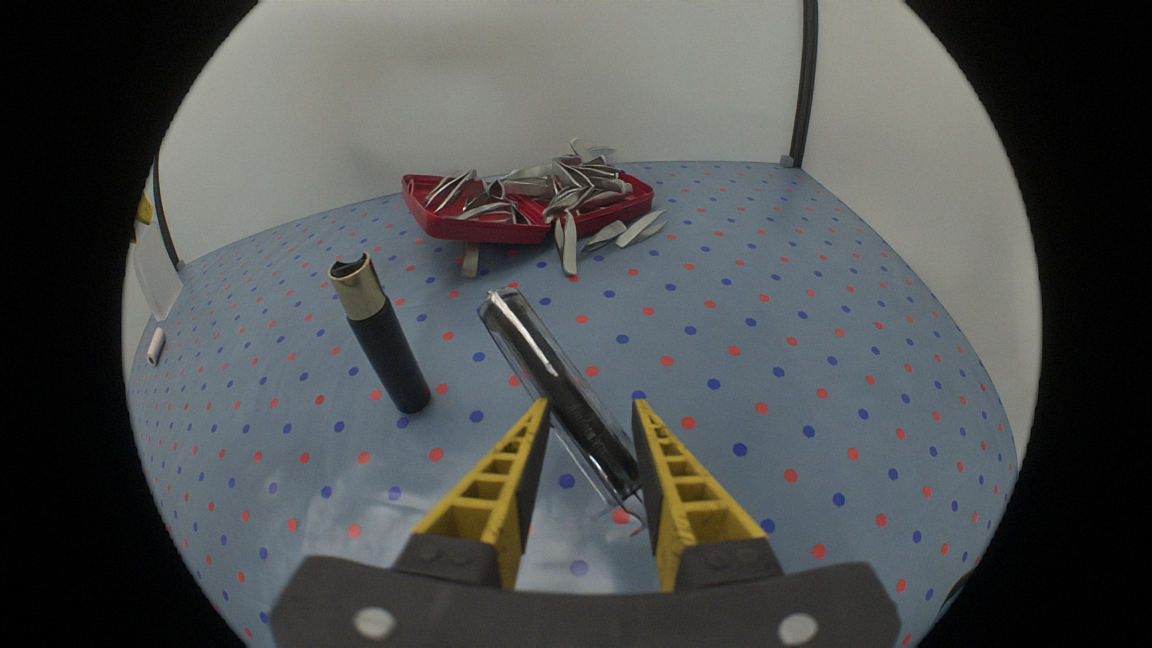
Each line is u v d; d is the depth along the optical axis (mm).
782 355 319
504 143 571
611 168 476
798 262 414
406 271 429
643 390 302
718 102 556
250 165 481
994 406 240
